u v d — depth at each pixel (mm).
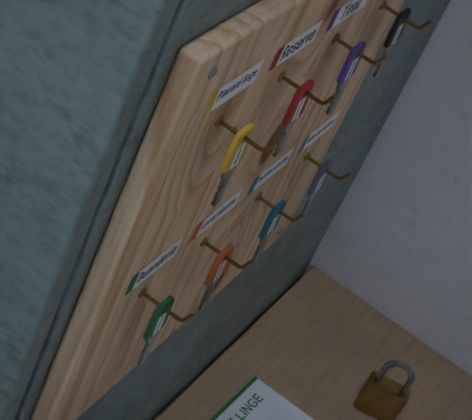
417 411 1288
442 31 1221
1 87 691
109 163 688
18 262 737
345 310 1361
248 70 736
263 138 855
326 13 804
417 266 1337
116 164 700
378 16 923
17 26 669
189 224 827
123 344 866
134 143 696
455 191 1281
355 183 1334
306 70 845
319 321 1335
